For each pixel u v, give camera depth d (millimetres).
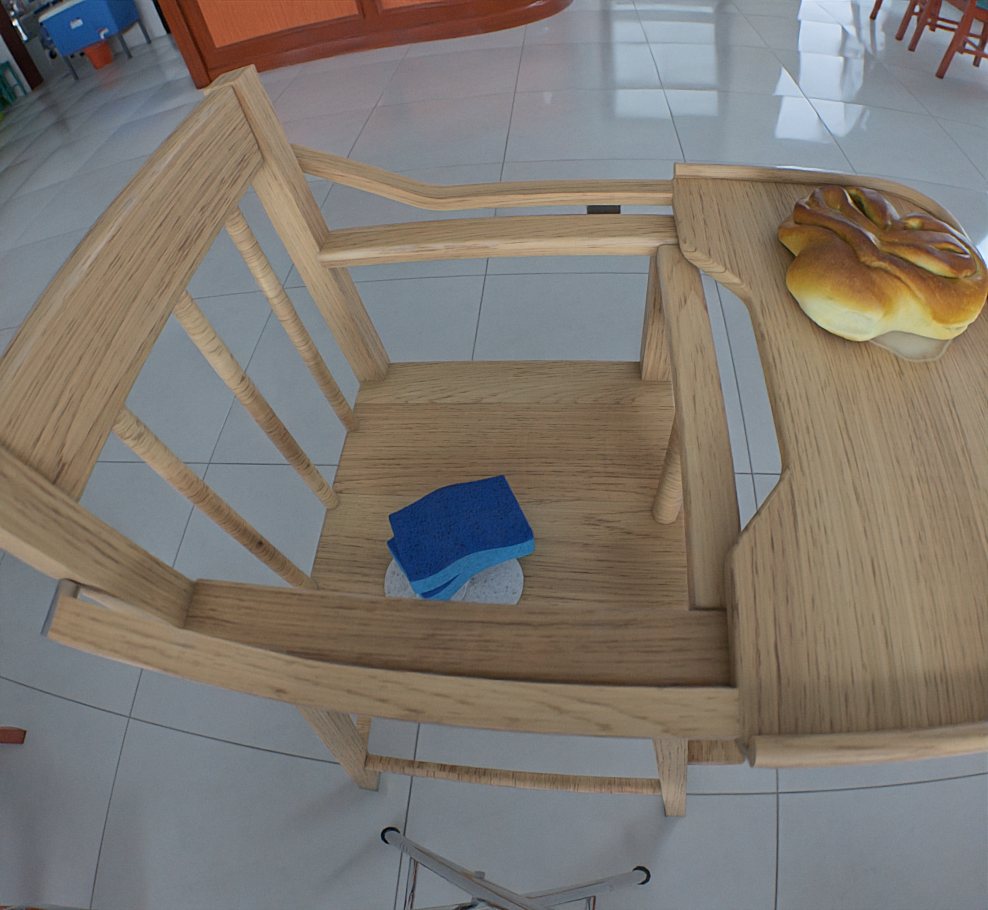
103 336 257
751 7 2560
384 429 588
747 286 364
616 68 2145
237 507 1223
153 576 288
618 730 239
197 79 2771
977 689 215
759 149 1701
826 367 321
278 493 1226
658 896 747
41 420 222
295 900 803
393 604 301
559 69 2190
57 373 230
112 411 268
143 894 816
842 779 786
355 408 608
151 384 1479
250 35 2584
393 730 942
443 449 565
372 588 500
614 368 589
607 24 2481
